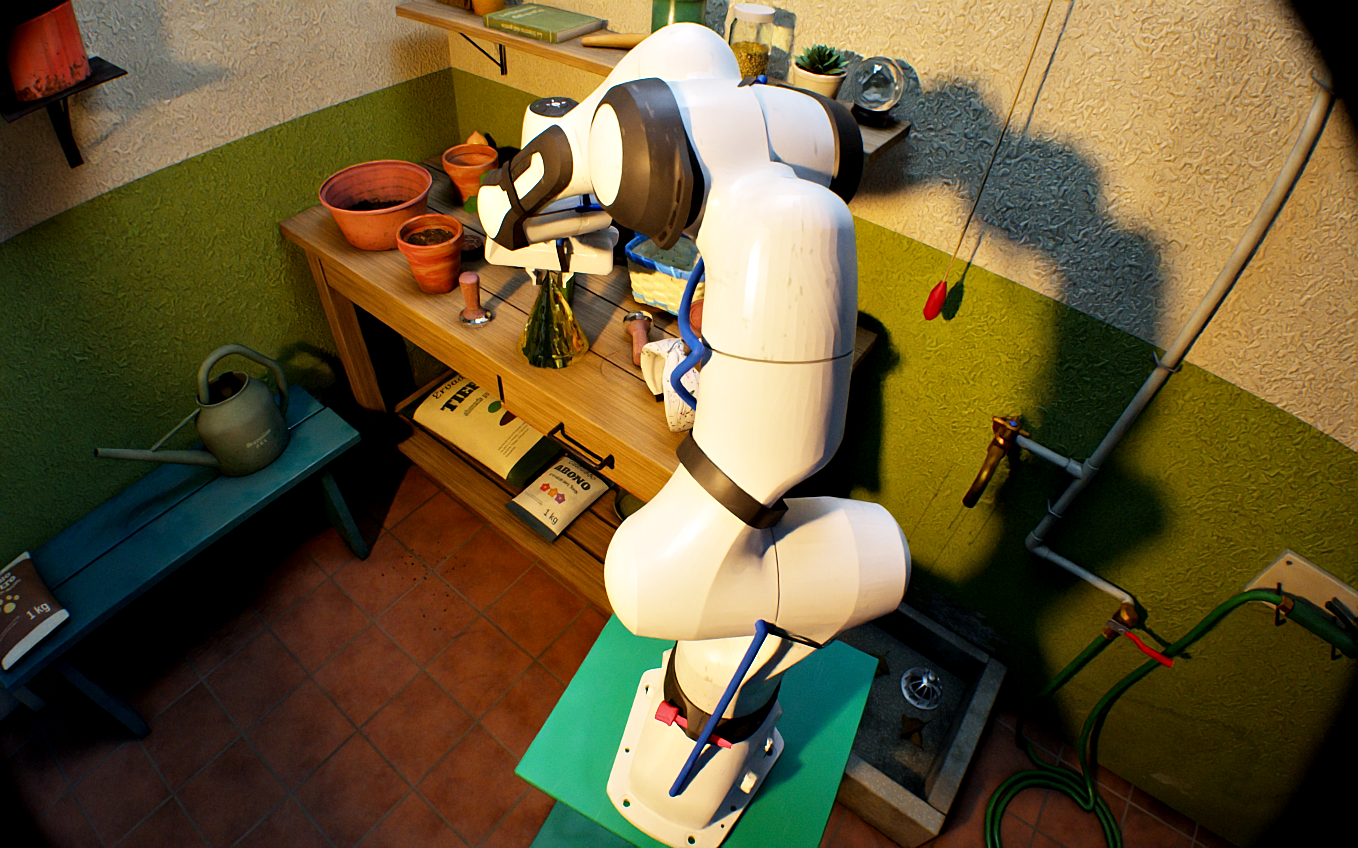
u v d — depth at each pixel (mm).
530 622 1709
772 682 599
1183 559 1103
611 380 1116
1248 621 1072
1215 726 1229
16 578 1135
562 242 974
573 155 630
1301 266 767
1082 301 996
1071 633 1358
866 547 506
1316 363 810
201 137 1204
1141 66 777
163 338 1328
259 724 1465
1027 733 1563
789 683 814
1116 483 1117
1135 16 750
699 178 429
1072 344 1042
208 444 1358
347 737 1468
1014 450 1218
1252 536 996
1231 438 946
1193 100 758
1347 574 903
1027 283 1038
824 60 945
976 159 984
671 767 663
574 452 1111
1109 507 1150
